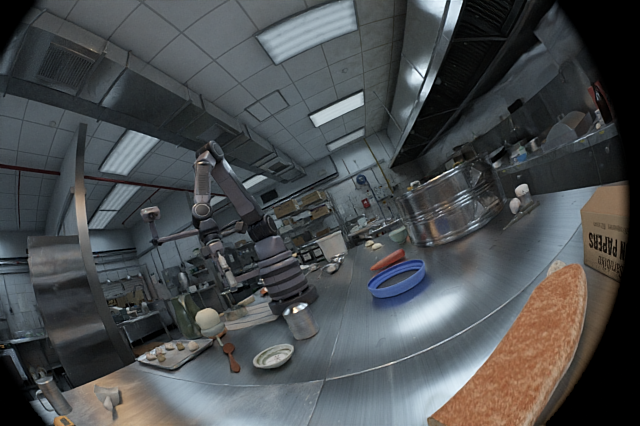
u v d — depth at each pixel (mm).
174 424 179
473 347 168
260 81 2662
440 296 360
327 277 1123
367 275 816
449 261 499
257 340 567
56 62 538
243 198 798
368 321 431
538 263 192
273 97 3141
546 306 82
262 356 415
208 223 523
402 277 584
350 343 368
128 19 890
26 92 468
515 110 1343
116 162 2543
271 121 3810
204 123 2537
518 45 759
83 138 1542
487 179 562
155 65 1590
